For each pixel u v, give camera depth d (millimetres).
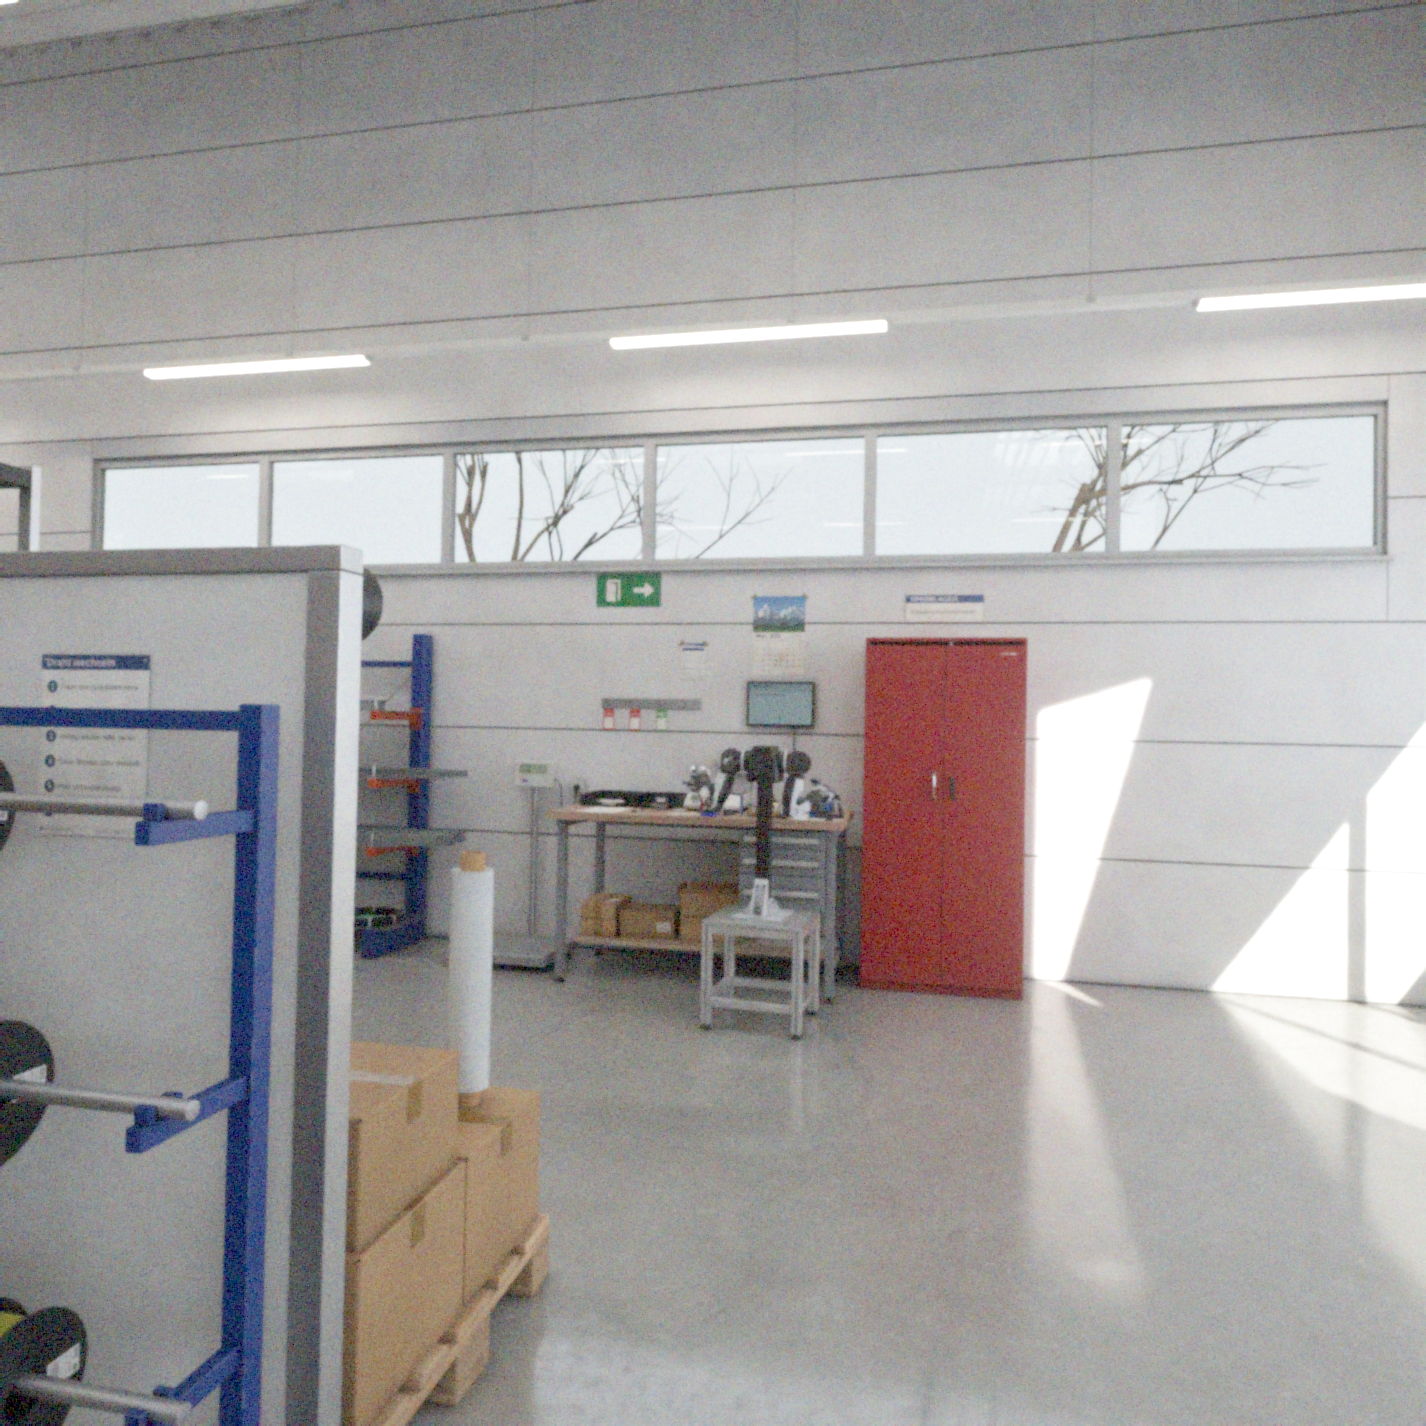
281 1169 1507
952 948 4884
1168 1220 2674
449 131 6083
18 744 1627
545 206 5937
